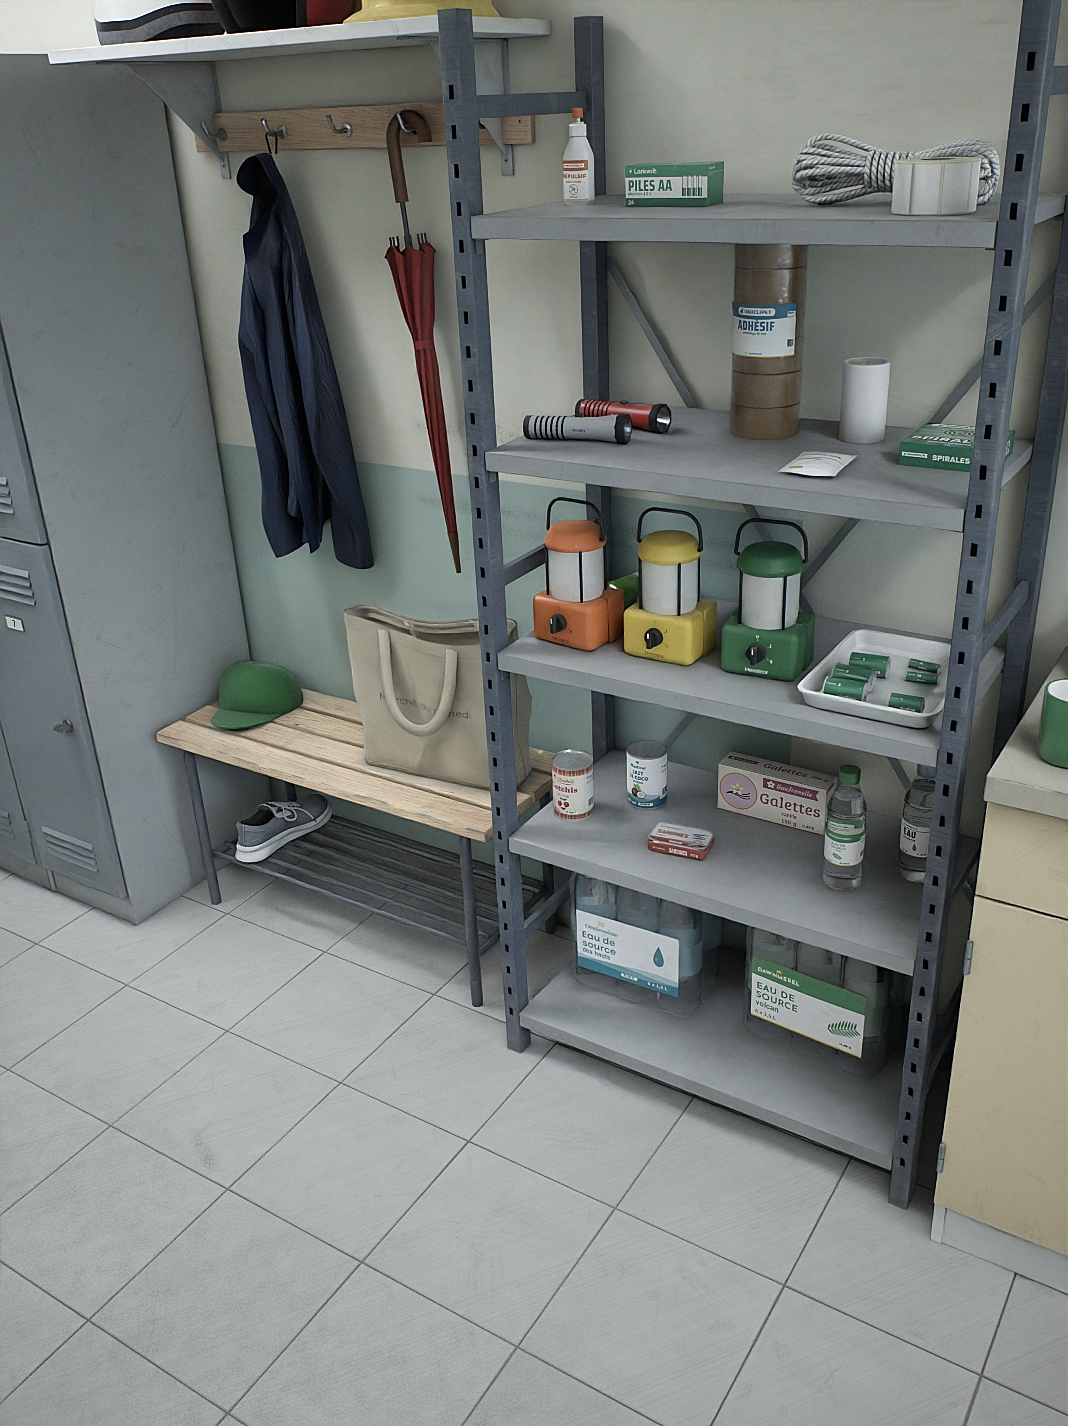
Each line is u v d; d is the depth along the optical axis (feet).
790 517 7.044
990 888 5.545
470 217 5.862
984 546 5.158
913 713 5.750
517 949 7.741
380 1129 7.527
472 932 8.233
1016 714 6.608
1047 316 5.927
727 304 6.751
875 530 6.805
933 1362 6.006
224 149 8.100
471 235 5.897
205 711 9.469
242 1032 8.377
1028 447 5.977
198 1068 8.077
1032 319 5.968
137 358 8.476
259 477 9.187
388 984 8.771
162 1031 8.421
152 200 8.319
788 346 6.101
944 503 5.238
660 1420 5.798
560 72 6.741
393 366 8.128
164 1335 6.315
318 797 9.907
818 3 5.926
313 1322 6.348
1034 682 6.663
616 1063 7.955
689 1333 6.199
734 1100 7.203
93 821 9.131
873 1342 6.116
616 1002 7.986
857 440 6.159
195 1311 6.435
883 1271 6.476
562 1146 7.344
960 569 5.251
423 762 8.314
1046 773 5.268
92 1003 8.719
